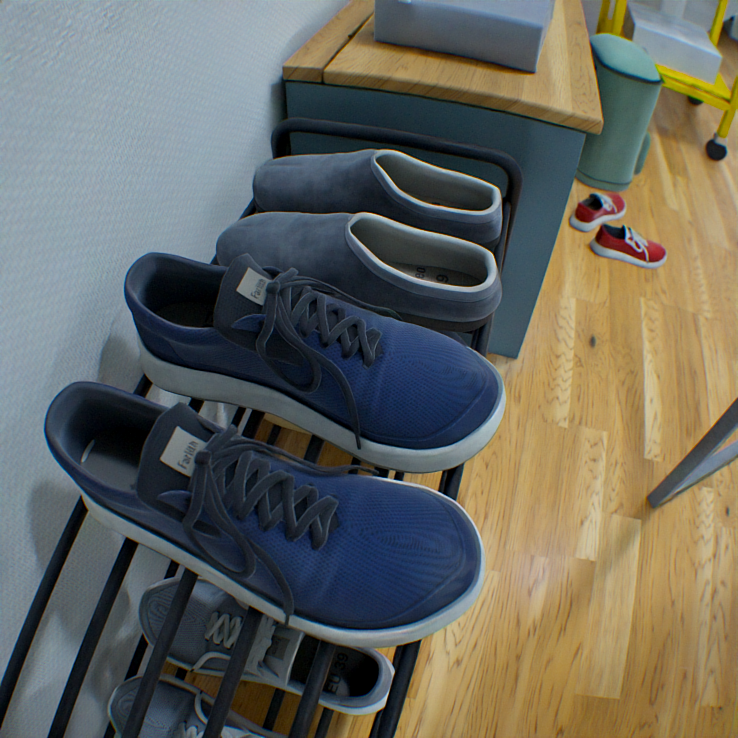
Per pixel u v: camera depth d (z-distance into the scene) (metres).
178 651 0.506
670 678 0.614
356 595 0.319
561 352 0.938
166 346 0.417
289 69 0.617
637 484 0.792
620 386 0.897
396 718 0.318
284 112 0.702
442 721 0.608
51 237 0.351
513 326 0.868
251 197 0.680
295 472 0.340
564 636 0.666
